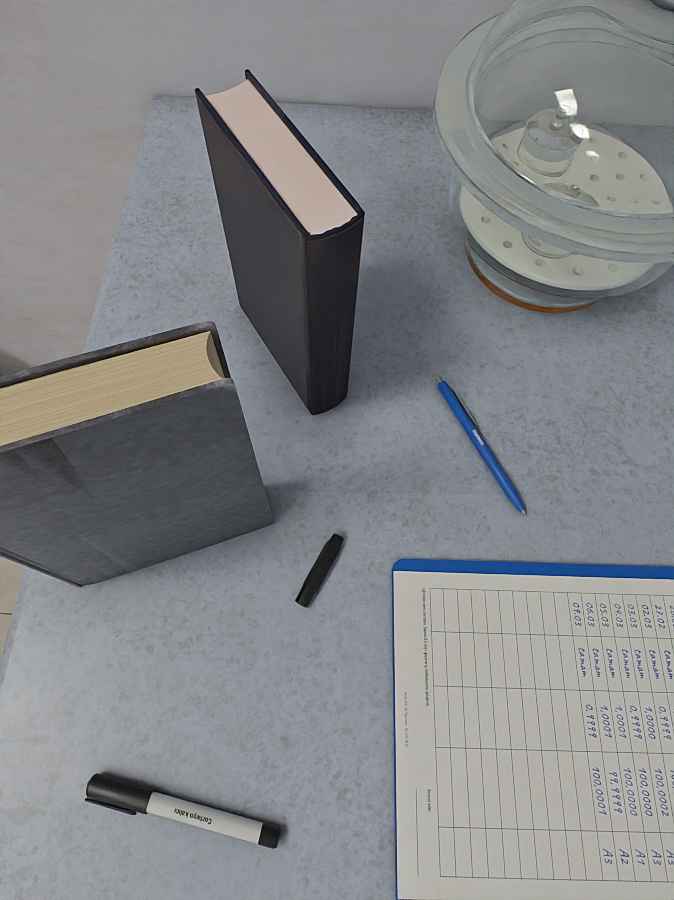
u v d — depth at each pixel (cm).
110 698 40.7
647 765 39.3
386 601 43.7
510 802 38.3
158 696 40.8
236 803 38.4
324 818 38.1
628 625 42.9
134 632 42.5
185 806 37.3
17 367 128.8
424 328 53.3
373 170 61.0
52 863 36.9
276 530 45.7
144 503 32.6
